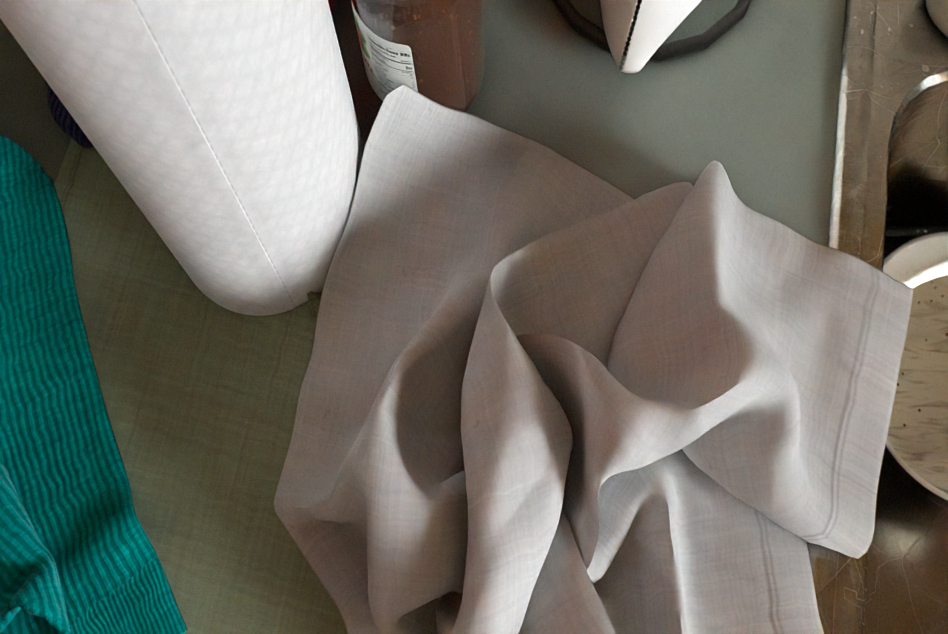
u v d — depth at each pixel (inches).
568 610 14.38
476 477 13.90
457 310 16.02
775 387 14.24
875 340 16.62
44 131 19.45
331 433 16.69
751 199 17.88
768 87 18.62
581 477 15.22
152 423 17.22
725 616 15.32
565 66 19.09
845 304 16.81
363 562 15.93
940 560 21.95
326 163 15.23
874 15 18.84
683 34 19.14
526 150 18.21
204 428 17.12
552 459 14.30
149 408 17.32
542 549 14.03
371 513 13.96
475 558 13.44
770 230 17.46
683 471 16.19
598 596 15.59
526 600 13.94
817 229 17.59
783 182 17.95
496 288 16.02
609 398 13.84
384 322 17.44
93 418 17.12
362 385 16.98
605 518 15.23
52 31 10.35
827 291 16.95
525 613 14.83
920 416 22.49
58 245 18.31
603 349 16.53
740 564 15.50
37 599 15.17
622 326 16.04
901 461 20.03
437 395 16.09
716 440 15.28
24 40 10.94
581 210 17.94
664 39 18.18
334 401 16.74
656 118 18.57
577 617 14.26
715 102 18.59
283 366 17.40
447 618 14.37
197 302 17.92
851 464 15.91
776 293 16.97
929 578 21.84
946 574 21.84
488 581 13.35
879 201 17.57
